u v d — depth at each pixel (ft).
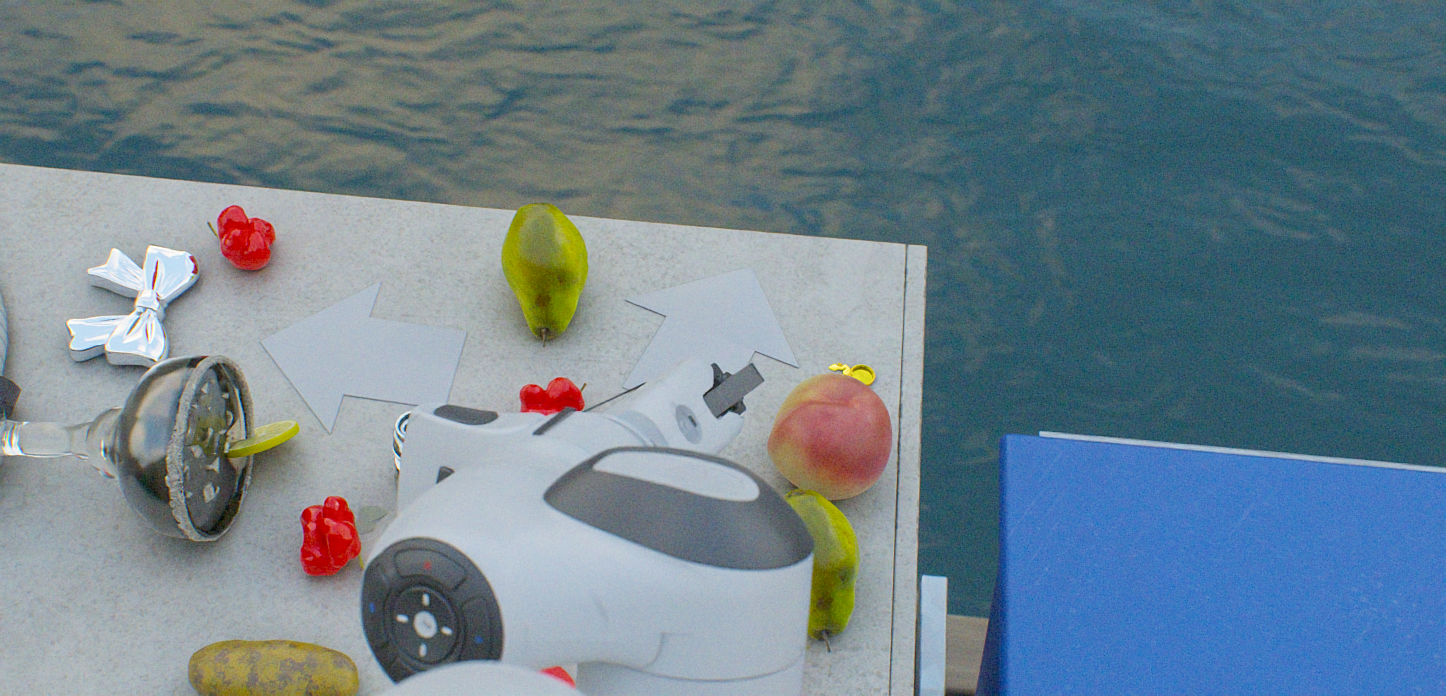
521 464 2.938
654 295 4.878
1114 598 4.872
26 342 4.744
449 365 4.734
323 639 4.299
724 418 3.455
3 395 4.541
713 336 4.808
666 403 3.325
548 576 2.706
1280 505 5.047
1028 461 5.102
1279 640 4.820
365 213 5.011
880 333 4.833
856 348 4.804
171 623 4.314
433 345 4.768
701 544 2.716
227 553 4.419
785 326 4.838
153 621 4.315
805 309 4.871
